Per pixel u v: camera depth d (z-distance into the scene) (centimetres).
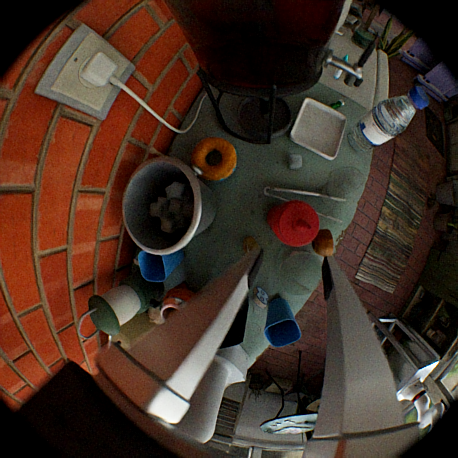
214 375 28.2
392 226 93.8
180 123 32.6
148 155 29.6
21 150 6.2
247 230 33.9
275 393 133.0
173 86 22.9
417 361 56.2
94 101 11.1
